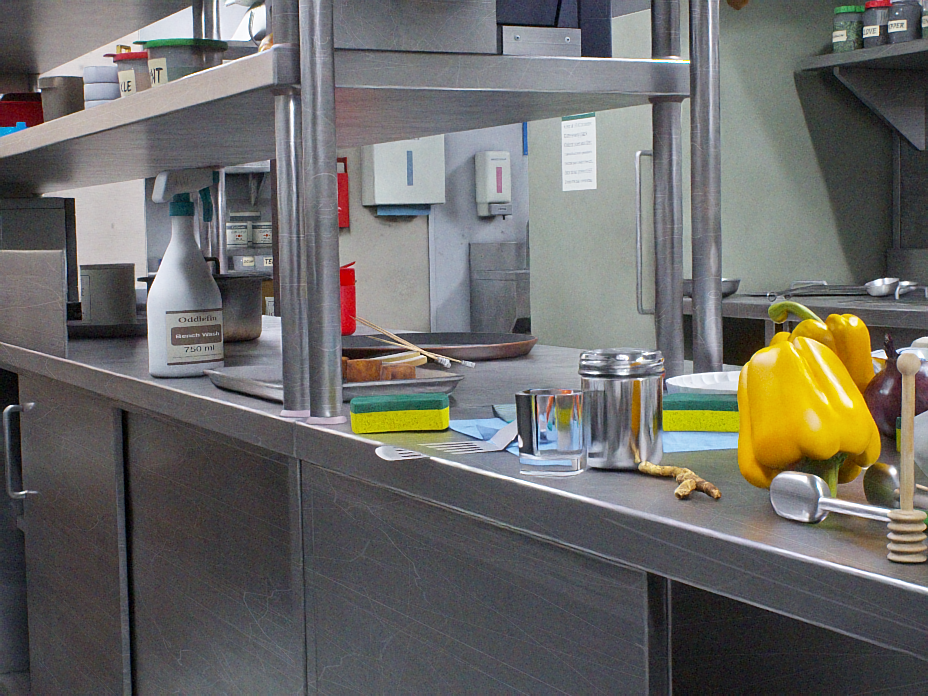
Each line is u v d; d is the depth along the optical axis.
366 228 6.153
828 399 1.028
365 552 1.450
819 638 1.101
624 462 1.201
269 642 1.858
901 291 4.075
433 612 1.328
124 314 3.069
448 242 6.308
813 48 4.477
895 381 1.331
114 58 2.330
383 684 1.429
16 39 3.928
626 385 1.196
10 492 2.964
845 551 0.892
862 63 4.252
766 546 0.914
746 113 4.389
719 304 1.739
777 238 4.456
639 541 1.031
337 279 1.546
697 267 1.736
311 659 1.586
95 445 2.486
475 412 1.620
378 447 1.401
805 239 4.498
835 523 0.979
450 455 1.310
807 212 4.496
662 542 1.008
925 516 0.857
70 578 2.689
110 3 3.367
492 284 6.180
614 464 1.203
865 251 4.593
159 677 2.289
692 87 1.727
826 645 1.104
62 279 2.475
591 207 4.611
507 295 6.076
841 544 0.912
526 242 6.405
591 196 4.608
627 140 4.423
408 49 1.627
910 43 4.019
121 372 2.204
